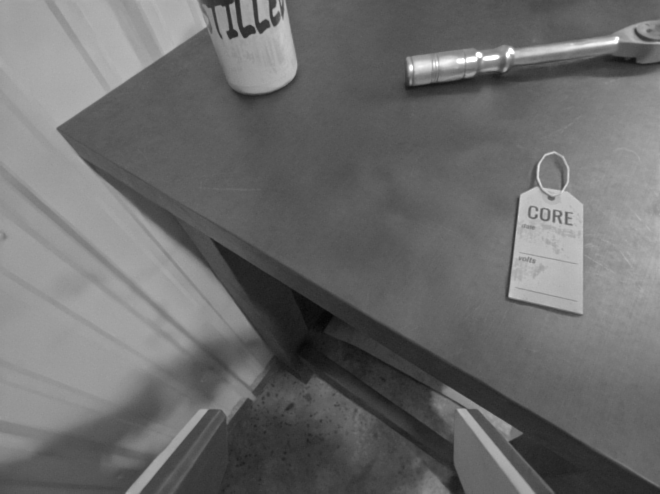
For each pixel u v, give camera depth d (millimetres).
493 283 250
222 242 339
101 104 434
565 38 393
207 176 344
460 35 421
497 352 225
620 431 195
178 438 106
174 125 394
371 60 416
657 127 309
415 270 263
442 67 357
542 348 223
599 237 259
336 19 477
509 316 236
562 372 214
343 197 309
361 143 343
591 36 389
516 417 221
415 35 433
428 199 297
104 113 423
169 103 418
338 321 1257
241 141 365
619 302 233
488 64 357
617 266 246
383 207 298
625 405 201
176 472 90
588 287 240
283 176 331
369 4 488
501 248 264
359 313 255
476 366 222
